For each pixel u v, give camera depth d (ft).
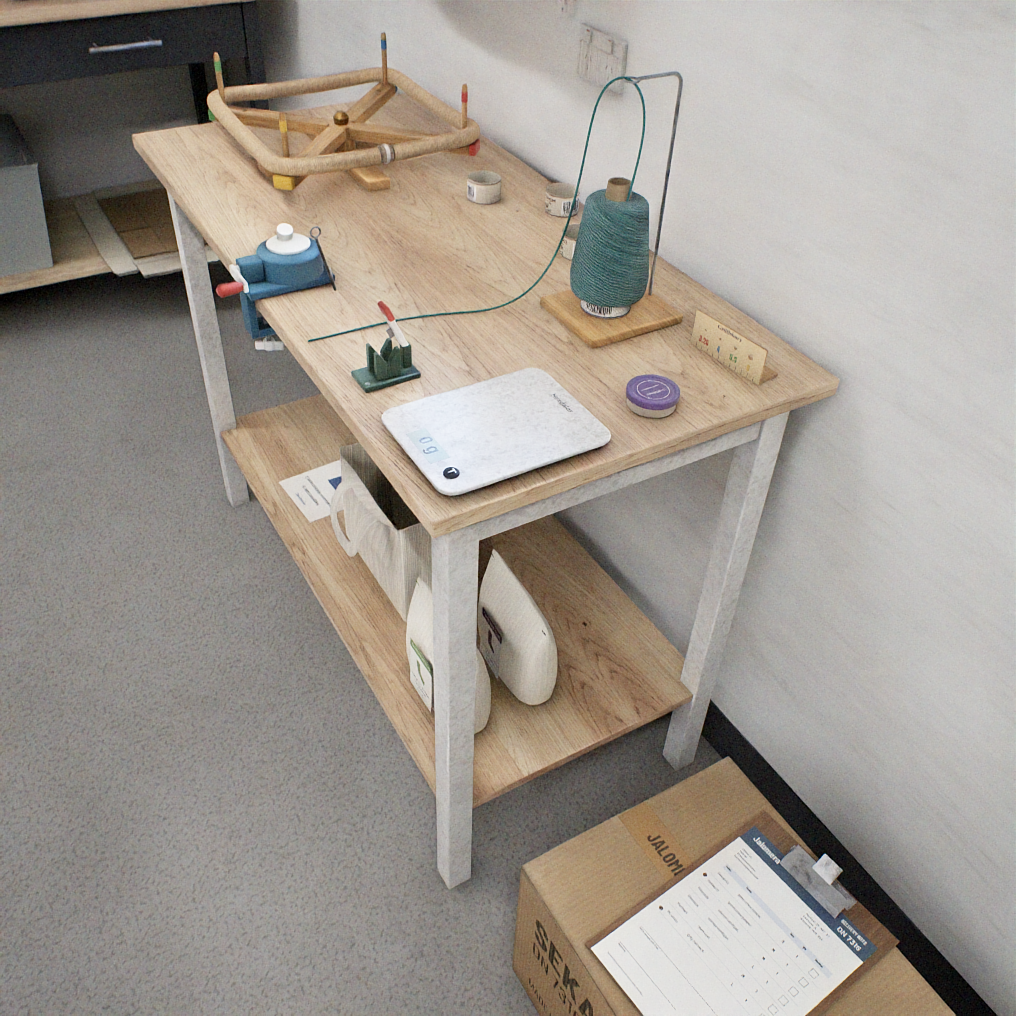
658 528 5.795
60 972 4.867
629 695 5.396
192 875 5.274
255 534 7.316
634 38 4.635
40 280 8.861
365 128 5.479
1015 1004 4.420
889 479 4.102
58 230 9.589
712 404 3.901
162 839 5.426
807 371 4.109
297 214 5.079
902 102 3.496
